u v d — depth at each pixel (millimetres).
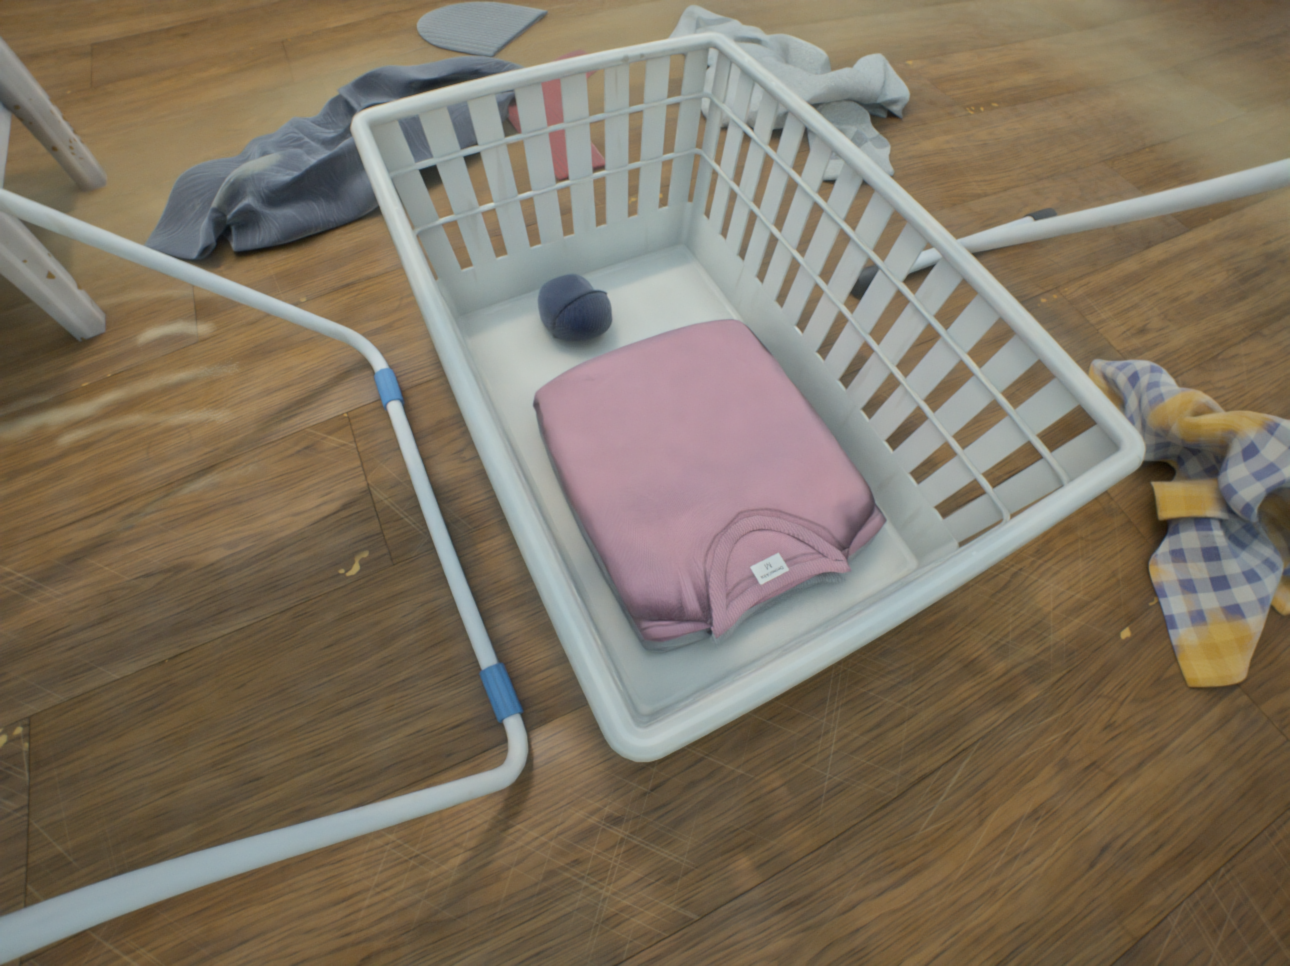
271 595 563
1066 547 608
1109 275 822
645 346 664
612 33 1105
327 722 509
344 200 802
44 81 1019
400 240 431
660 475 587
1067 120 1033
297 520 602
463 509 614
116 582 561
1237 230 895
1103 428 382
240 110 968
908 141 958
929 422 529
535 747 508
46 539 580
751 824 481
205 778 480
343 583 572
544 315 689
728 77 617
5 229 579
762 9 1186
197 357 701
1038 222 682
